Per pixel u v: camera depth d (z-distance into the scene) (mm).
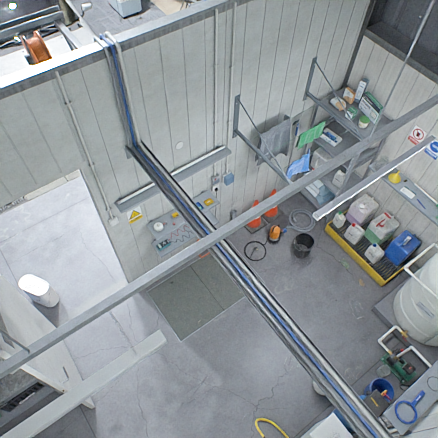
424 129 4054
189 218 2844
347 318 4795
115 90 2717
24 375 3579
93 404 4186
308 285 5008
